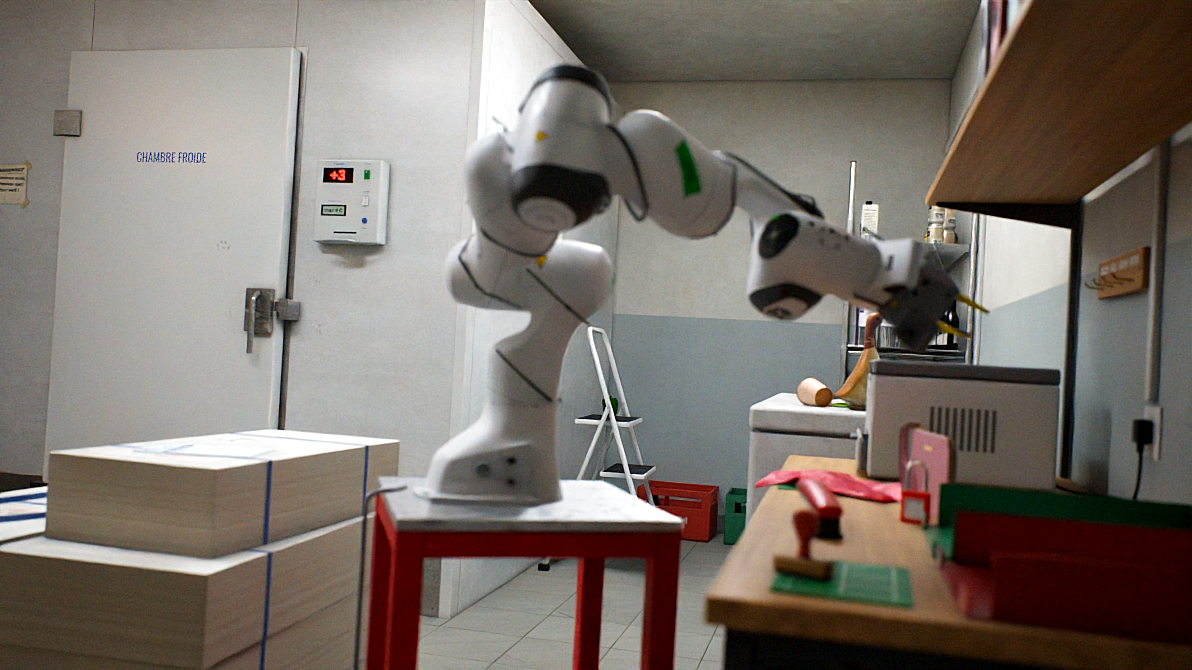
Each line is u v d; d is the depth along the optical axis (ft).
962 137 5.359
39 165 13.246
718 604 3.055
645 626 4.554
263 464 5.897
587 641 5.591
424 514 4.307
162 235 12.497
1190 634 2.815
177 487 5.543
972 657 2.986
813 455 8.535
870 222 14.637
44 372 13.131
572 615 12.172
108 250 12.677
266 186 12.172
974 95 13.862
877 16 14.820
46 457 12.805
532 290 4.806
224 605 5.318
